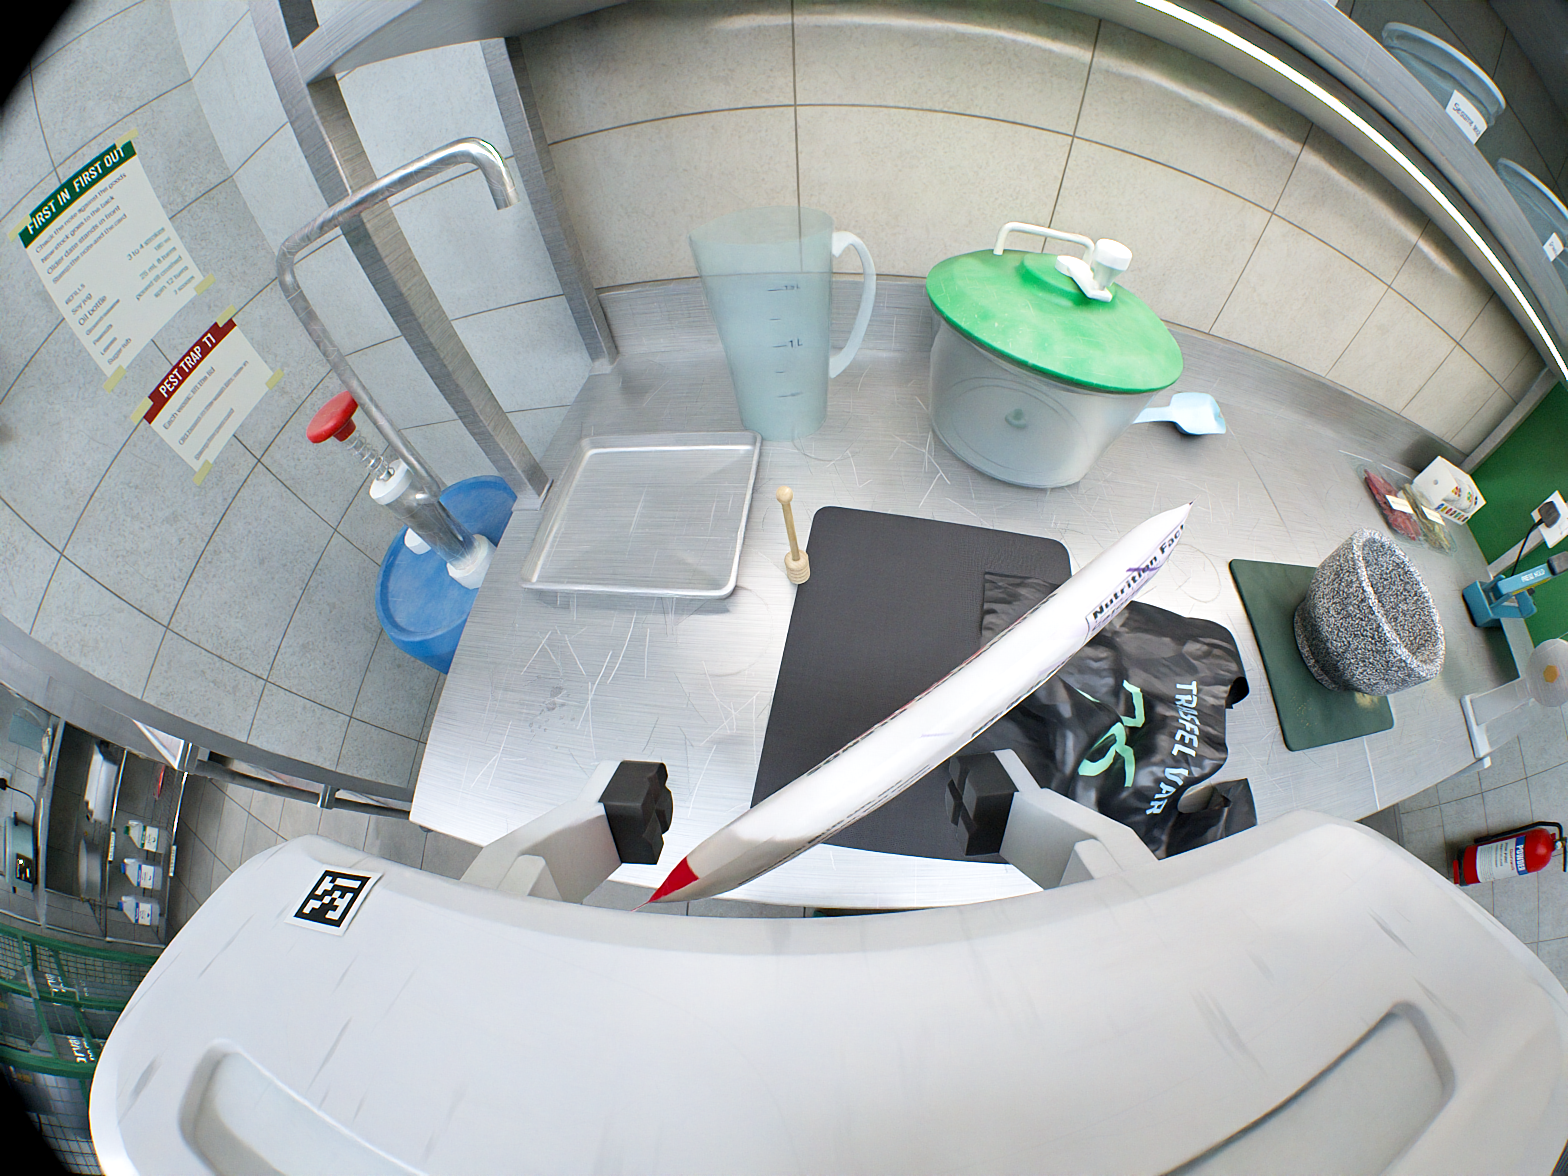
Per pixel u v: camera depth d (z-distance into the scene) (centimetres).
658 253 46.7
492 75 21.8
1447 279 23.1
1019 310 31.5
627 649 36.0
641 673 35.0
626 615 37.5
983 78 28.1
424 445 73.7
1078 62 24.4
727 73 28.9
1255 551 41.3
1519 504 32.6
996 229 42.6
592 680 34.6
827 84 30.2
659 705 33.7
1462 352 30.0
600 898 96.4
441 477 82.8
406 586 52.3
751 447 46.8
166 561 24.3
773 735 32.5
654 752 31.9
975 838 8.6
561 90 27.7
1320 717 30.7
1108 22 19.8
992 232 43.0
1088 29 21.1
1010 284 33.4
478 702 33.2
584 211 40.8
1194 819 26.0
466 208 37.0
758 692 34.3
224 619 34.6
